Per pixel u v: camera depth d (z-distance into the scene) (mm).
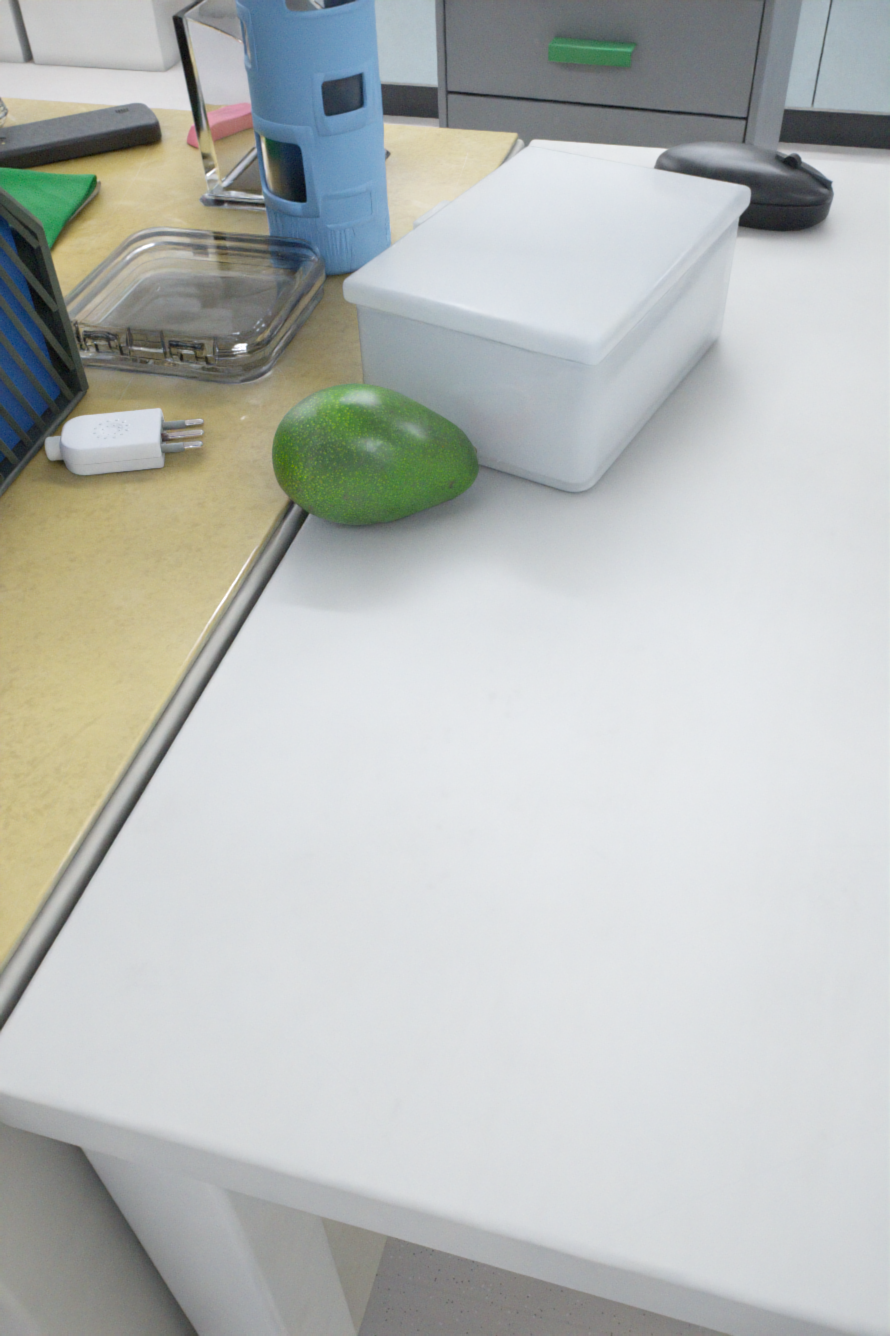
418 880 362
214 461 524
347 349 593
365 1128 306
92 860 376
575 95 1797
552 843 371
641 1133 303
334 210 624
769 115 1885
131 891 363
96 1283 436
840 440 528
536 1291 1100
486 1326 1080
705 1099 309
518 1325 1080
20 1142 362
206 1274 433
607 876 361
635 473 515
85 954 347
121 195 744
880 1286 275
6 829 376
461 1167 298
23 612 453
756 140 1779
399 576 469
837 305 619
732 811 378
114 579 466
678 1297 284
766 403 552
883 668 422
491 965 340
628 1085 312
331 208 623
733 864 363
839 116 3040
